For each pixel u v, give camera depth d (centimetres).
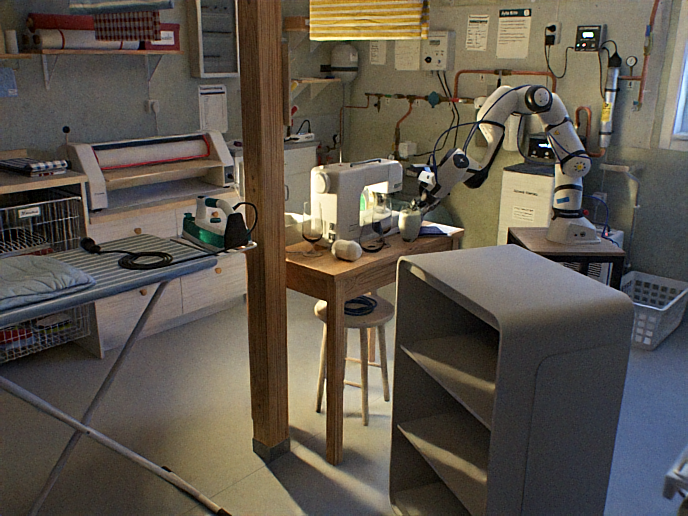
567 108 377.3
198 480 224.4
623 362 155.8
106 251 178.8
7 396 277.6
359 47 470.3
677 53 332.9
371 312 253.1
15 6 304.6
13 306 142.1
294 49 437.6
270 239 210.8
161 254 179.8
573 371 150.5
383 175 241.7
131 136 362.5
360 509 210.9
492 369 179.0
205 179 362.3
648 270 368.1
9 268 162.5
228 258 357.9
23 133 319.3
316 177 224.8
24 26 309.3
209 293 353.3
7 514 207.5
